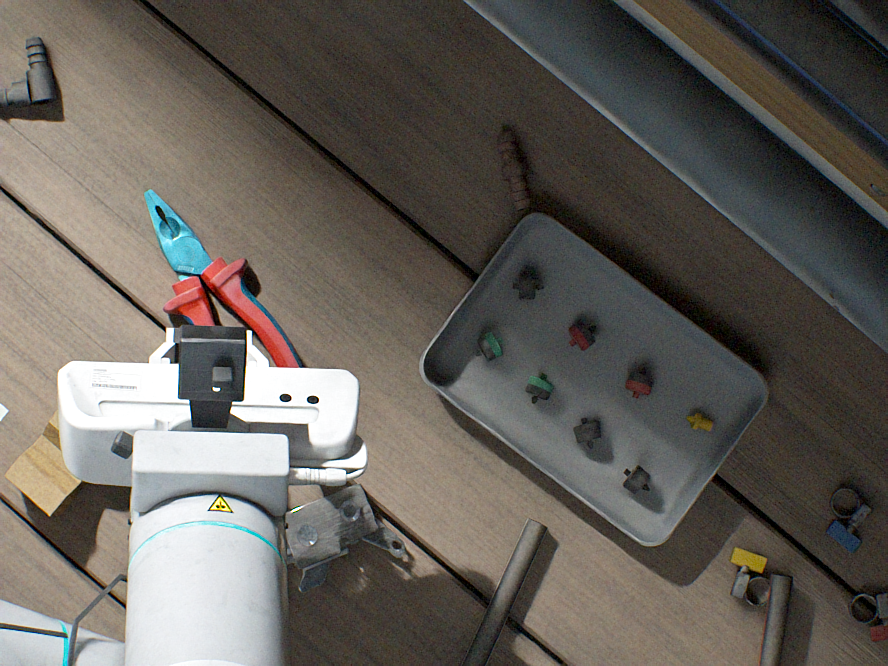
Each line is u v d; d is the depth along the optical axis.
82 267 1.599
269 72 1.609
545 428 1.586
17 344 1.595
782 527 1.585
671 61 0.555
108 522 1.585
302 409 1.426
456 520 1.584
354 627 1.578
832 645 1.576
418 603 1.580
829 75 0.553
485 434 1.589
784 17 0.553
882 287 0.548
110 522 1.585
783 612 1.554
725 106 0.554
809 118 1.304
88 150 1.606
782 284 1.596
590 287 1.593
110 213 1.602
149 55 1.611
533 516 1.584
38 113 1.608
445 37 1.611
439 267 1.598
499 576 1.581
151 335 1.595
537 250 1.596
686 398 1.587
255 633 1.243
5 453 1.589
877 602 1.568
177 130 1.606
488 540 1.583
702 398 1.587
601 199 1.601
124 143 1.606
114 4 1.614
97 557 1.583
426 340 1.594
